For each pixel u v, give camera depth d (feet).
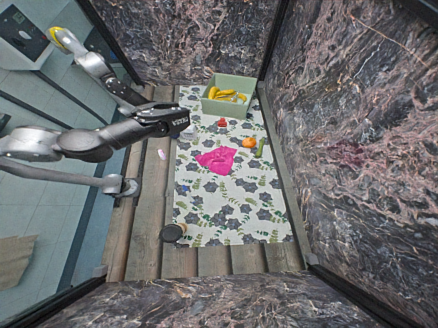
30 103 3.619
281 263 2.036
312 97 1.804
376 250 1.188
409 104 0.913
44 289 3.654
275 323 1.137
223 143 2.863
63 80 4.446
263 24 2.461
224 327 1.124
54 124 4.121
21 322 1.147
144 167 2.659
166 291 1.659
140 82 3.346
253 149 2.803
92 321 1.257
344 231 1.489
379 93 1.073
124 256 2.079
